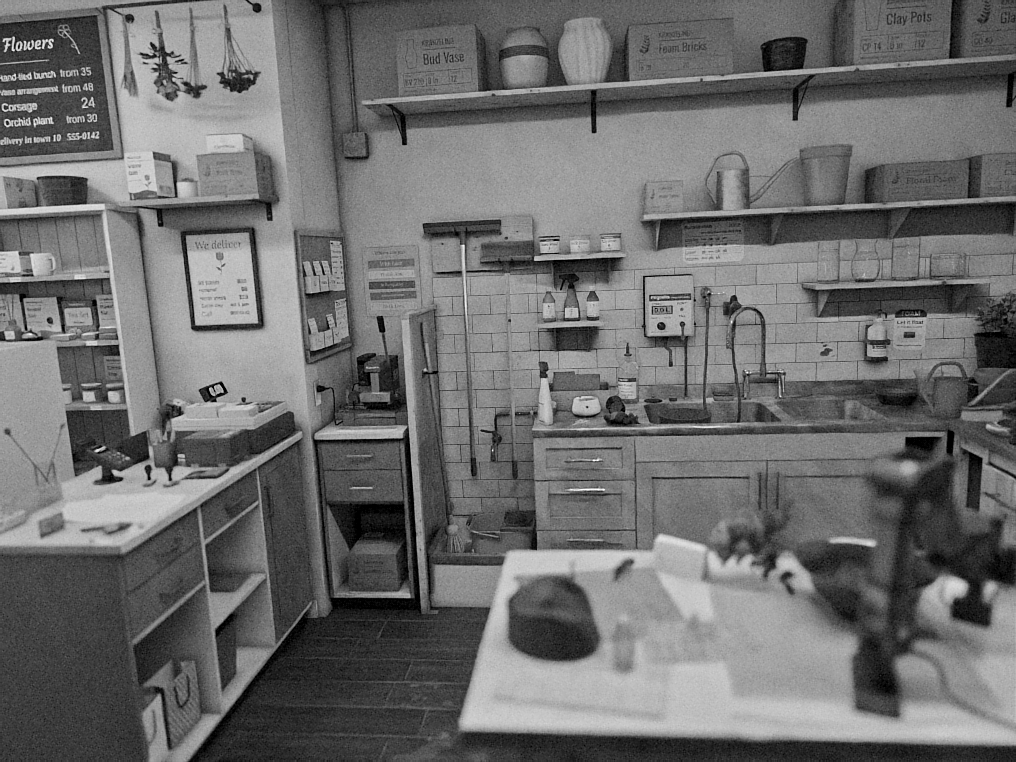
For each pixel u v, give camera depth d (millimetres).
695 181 3631
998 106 3432
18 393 2748
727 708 1267
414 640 3259
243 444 2877
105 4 3141
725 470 3203
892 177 3298
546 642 1422
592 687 1338
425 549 3471
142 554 2178
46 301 3313
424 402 3591
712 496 3236
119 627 2100
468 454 3981
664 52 3277
